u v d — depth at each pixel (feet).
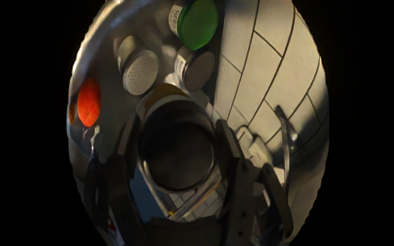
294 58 0.609
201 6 0.674
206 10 0.727
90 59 0.439
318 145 0.571
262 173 0.227
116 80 0.787
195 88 1.313
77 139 0.558
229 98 1.734
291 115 0.908
